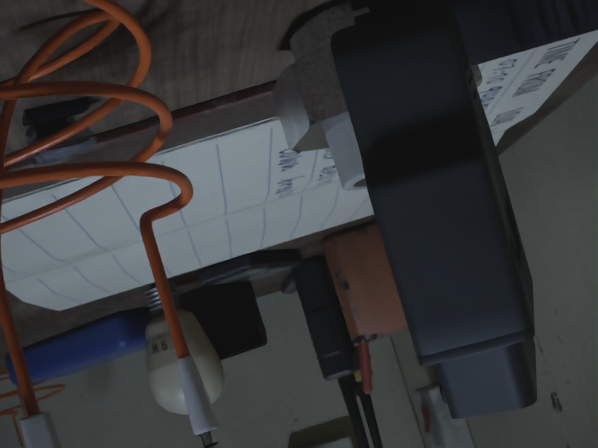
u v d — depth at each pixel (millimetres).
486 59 258
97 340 1073
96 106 384
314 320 1123
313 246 1044
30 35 298
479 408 190
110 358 1131
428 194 181
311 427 1520
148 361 913
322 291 1126
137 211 510
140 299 1026
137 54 343
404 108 184
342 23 353
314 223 755
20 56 311
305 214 684
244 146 455
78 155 424
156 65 360
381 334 970
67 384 1499
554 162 783
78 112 366
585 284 790
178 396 895
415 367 1444
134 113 408
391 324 970
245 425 1512
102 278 680
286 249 998
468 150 180
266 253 958
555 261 837
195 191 507
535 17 250
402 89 184
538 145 804
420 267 184
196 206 540
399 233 183
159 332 907
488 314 183
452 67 182
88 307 960
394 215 183
